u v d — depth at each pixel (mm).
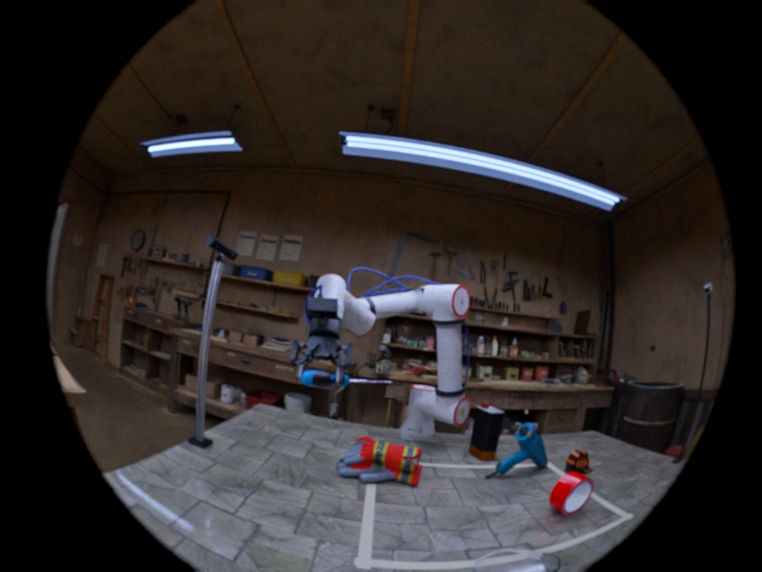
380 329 3097
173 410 2290
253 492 534
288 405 2451
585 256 3290
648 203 2429
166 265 3117
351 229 3255
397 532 486
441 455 996
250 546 334
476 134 2346
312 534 433
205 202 3277
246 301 3102
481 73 1647
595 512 471
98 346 2907
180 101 1984
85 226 2859
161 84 1657
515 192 3192
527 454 824
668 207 2079
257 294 3118
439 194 3348
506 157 2098
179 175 3338
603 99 1472
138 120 2100
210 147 2245
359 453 769
